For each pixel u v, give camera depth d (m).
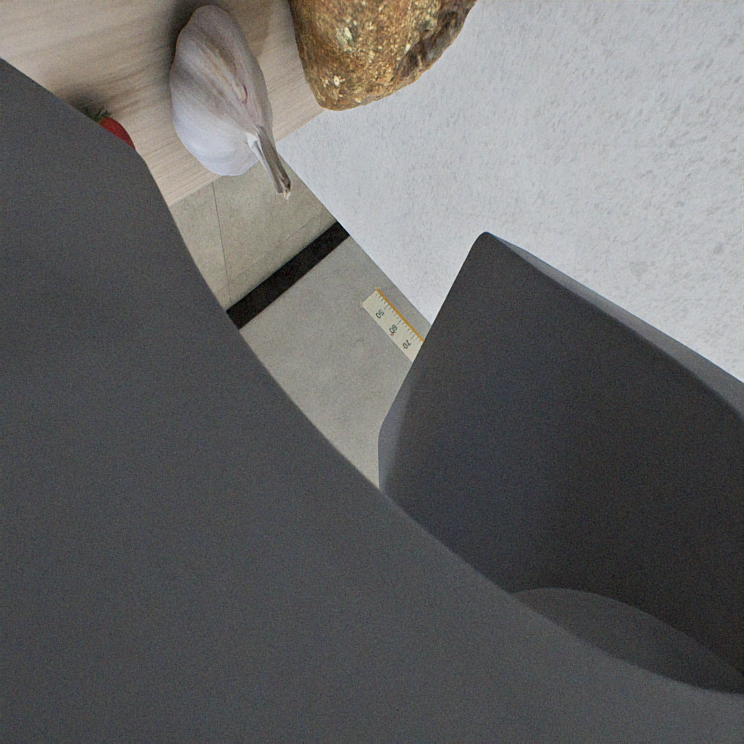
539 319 0.073
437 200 0.555
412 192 0.577
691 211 0.383
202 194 1.462
